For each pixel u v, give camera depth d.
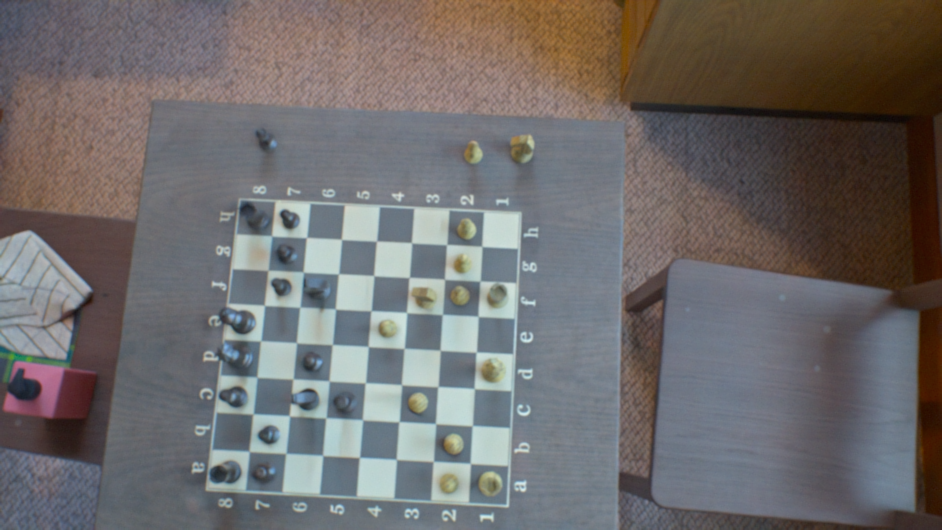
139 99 1.967
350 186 1.173
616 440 1.102
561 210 1.164
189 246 1.158
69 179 1.930
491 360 1.050
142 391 1.119
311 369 1.118
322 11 2.009
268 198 1.170
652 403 1.820
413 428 1.107
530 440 1.103
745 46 1.560
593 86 1.966
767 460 1.353
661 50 1.594
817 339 1.391
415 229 1.160
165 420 1.111
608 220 1.161
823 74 1.661
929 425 1.774
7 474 1.800
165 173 1.179
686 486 1.346
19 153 1.943
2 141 1.949
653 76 1.712
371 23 2.002
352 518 1.085
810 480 1.346
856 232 1.892
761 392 1.374
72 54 1.991
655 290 1.552
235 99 1.966
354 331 1.133
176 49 1.992
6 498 1.790
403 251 1.154
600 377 1.118
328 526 1.083
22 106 1.966
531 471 1.095
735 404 1.371
